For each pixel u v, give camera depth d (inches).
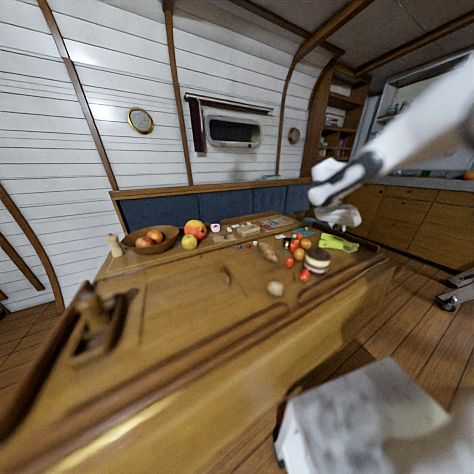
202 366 12.10
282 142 70.90
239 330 13.26
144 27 37.46
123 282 20.91
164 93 45.59
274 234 35.15
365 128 91.10
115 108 42.07
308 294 17.12
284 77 58.19
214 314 16.29
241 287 19.89
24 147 37.43
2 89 33.17
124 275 22.24
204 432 12.72
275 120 65.22
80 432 9.19
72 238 47.94
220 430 13.83
